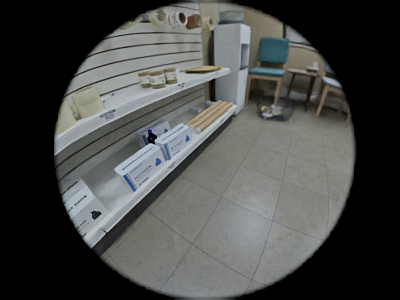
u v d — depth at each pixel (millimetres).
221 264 523
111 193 612
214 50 1310
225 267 512
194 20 821
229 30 1121
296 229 604
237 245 581
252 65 2088
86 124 426
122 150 891
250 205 737
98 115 455
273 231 613
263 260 518
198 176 928
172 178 889
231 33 1129
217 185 860
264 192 796
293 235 584
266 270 483
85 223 433
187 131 838
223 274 491
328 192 740
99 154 767
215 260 538
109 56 633
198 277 487
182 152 834
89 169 734
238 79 1366
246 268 501
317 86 1735
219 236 620
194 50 1176
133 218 683
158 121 930
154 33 799
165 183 840
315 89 1775
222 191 822
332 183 787
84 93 402
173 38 940
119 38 630
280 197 758
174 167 797
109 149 816
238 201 762
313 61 1446
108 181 674
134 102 564
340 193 716
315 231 576
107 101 593
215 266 518
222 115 1233
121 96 637
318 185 792
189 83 828
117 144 855
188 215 714
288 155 1040
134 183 601
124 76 751
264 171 927
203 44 1275
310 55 1551
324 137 1207
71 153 622
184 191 838
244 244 581
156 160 686
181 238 620
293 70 1544
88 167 726
